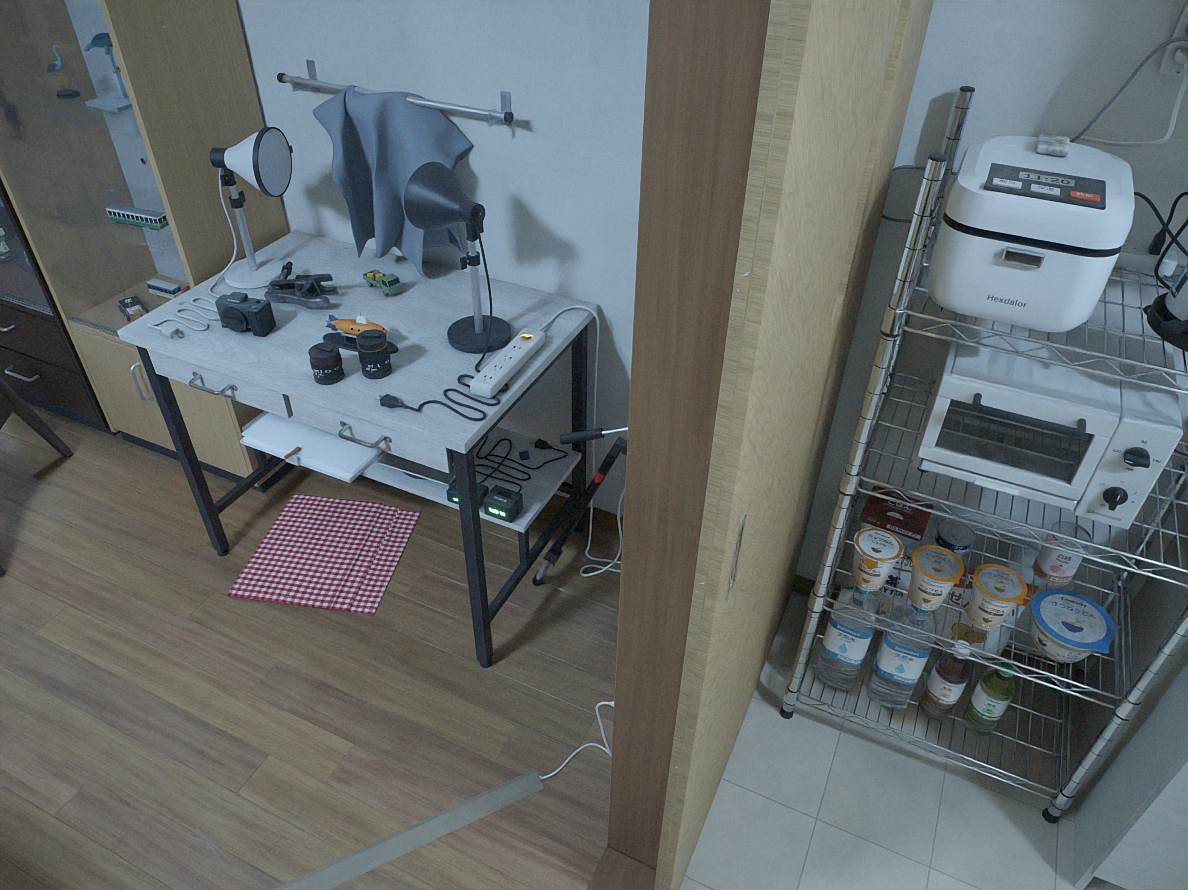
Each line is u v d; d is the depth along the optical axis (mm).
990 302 1208
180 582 2241
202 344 1821
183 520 2423
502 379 1689
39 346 2560
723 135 778
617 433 2203
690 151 800
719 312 886
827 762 1857
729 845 1711
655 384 978
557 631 2129
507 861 1681
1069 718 1837
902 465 1882
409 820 1744
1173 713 1439
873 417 1400
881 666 1788
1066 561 1666
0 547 2332
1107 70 1314
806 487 1704
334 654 2066
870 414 1394
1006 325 1464
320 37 1908
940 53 1398
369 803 1771
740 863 1683
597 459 2289
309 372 1743
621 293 1947
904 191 1548
